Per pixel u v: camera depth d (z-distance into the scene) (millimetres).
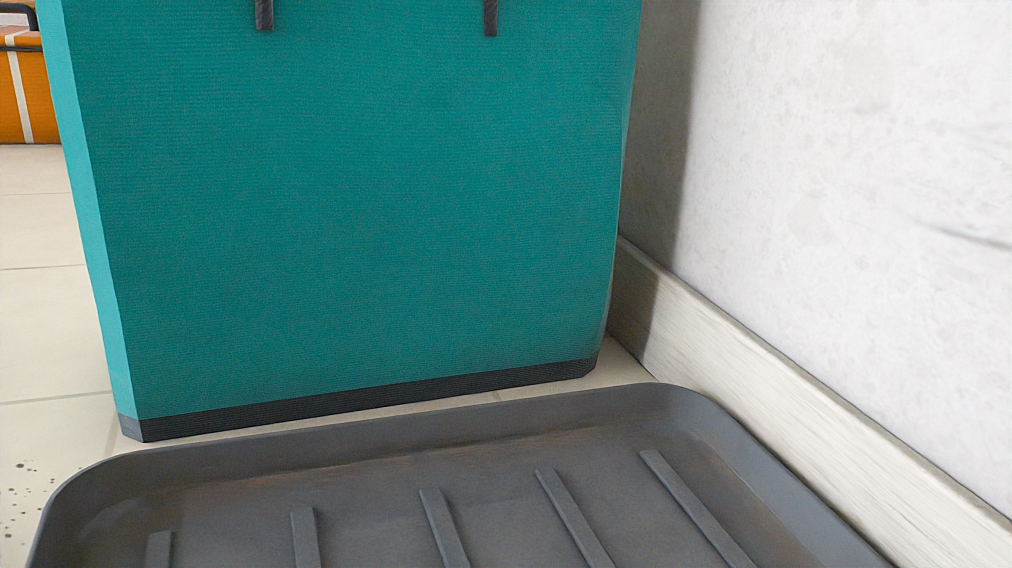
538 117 429
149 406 415
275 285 412
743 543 372
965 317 302
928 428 323
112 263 376
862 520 349
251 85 371
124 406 417
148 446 423
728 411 443
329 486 395
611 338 579
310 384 447
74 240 706
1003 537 282
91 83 345
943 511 306
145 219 374
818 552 359
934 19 305
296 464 396
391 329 450
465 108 411
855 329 358
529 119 427
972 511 294
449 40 398
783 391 395
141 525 361
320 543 353
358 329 442
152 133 361
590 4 420
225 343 416
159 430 425
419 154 410
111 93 349
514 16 406
